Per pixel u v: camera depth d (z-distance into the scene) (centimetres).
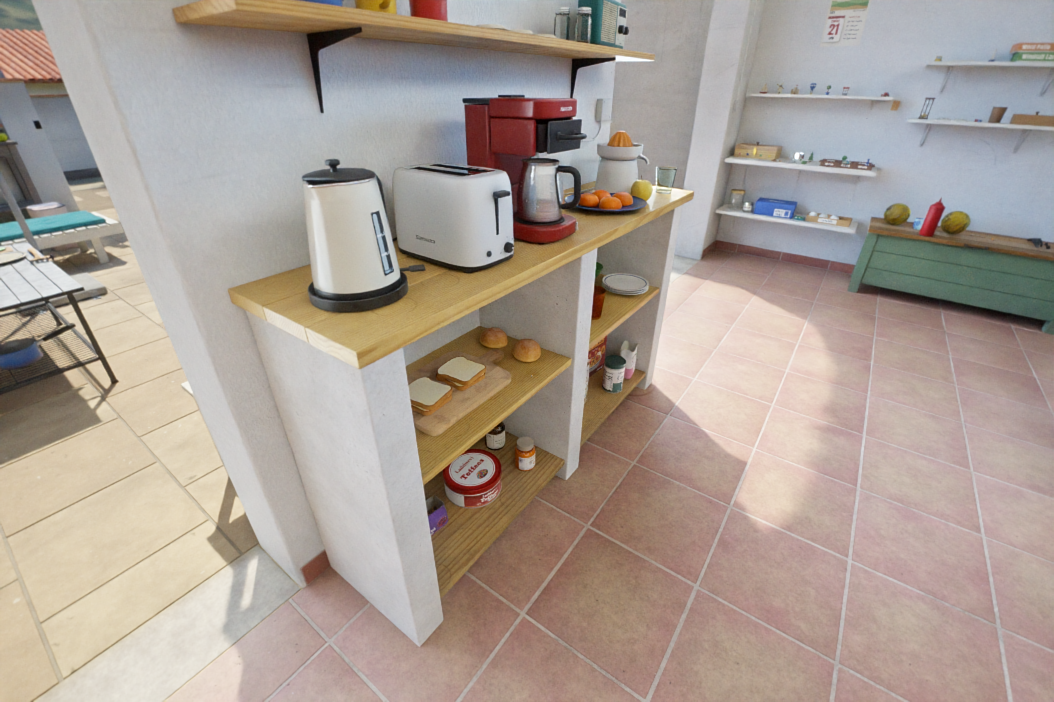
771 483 164.7
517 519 150.7
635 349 206.6
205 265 84.8
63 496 156.5
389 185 112.7
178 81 73.3
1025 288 267.6
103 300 304.1
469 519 138.4
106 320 277.8
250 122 83.7
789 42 320.3
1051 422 194.9
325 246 75.2
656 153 406.2
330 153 98.0
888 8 283.8
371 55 98.7
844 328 273.2
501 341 143.4
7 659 110.2
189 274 83.1
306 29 81.0
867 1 288.1
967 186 295.3
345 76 95.5
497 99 102.9
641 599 126.9
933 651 113.9
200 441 182.6
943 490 161.3
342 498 103.5
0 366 194.1
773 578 132.3
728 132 339.0
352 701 104.8
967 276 281.7
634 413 200.3
